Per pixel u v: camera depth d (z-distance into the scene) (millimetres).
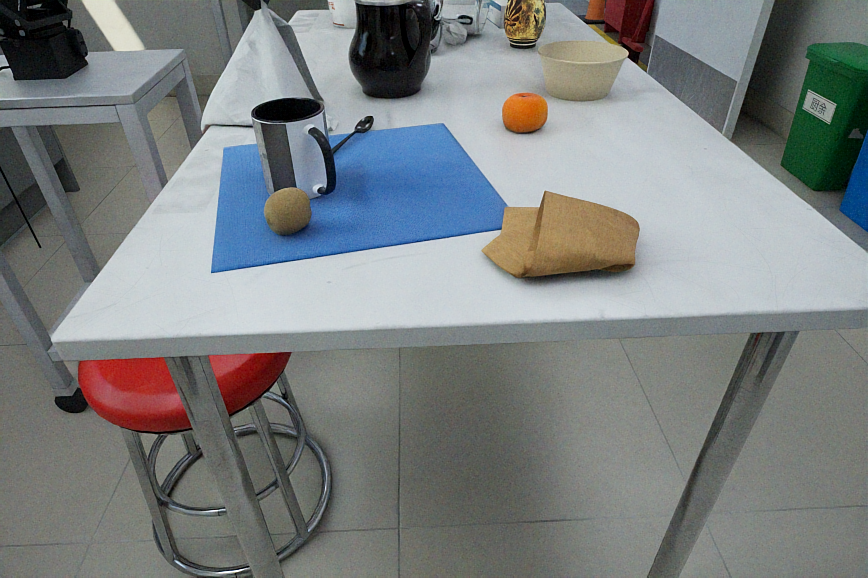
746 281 512
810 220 597
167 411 785
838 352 1476
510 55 1155
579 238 509
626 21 4010
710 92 2687
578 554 1055
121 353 477
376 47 892
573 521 1109
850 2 2208
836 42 2142
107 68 1050
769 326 487
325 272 537
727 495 1148
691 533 781
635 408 1337
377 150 770
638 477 1186
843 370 1423
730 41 2509
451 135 807
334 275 533
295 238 587
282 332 470
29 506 1160
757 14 2316
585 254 502
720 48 2587
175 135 2824
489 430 1294
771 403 1341
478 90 975
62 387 1301
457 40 1227
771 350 578
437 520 1117
